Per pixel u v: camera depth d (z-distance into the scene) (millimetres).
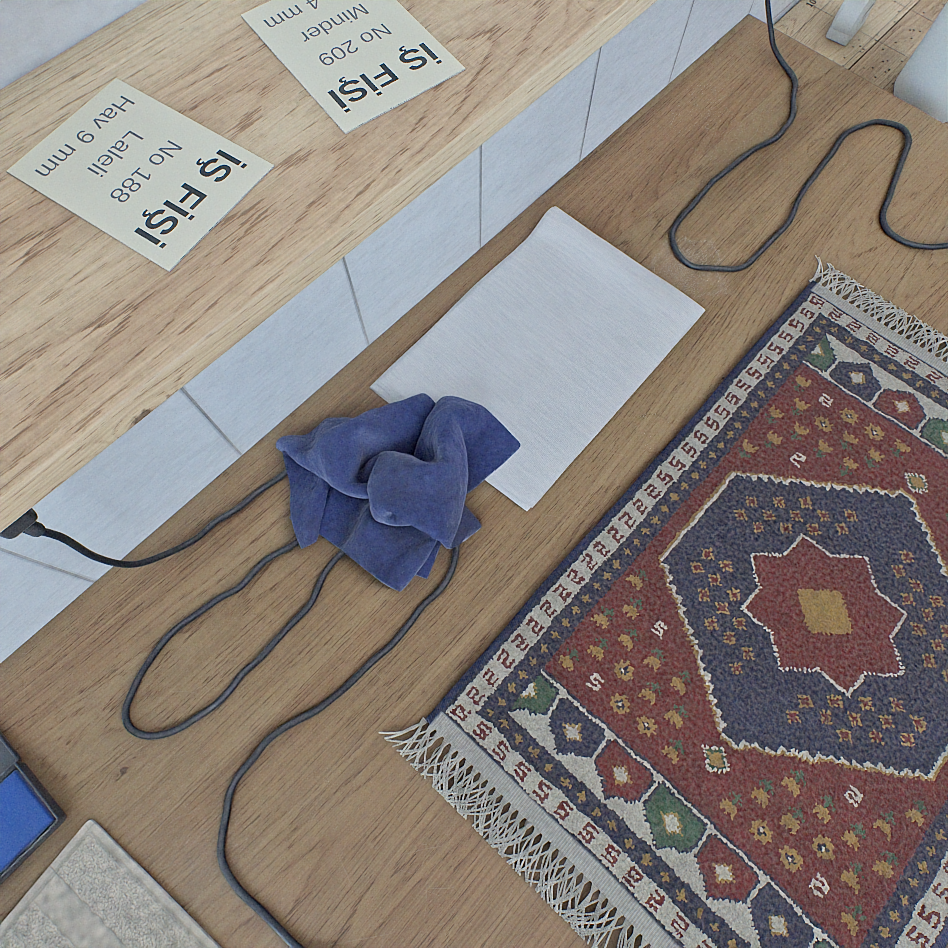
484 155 725
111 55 352
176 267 304
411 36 356
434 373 785
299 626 687
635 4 376
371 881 605
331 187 320
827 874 598
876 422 758
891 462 740
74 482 581
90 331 291
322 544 718
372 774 637
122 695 663
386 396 778
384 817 623
